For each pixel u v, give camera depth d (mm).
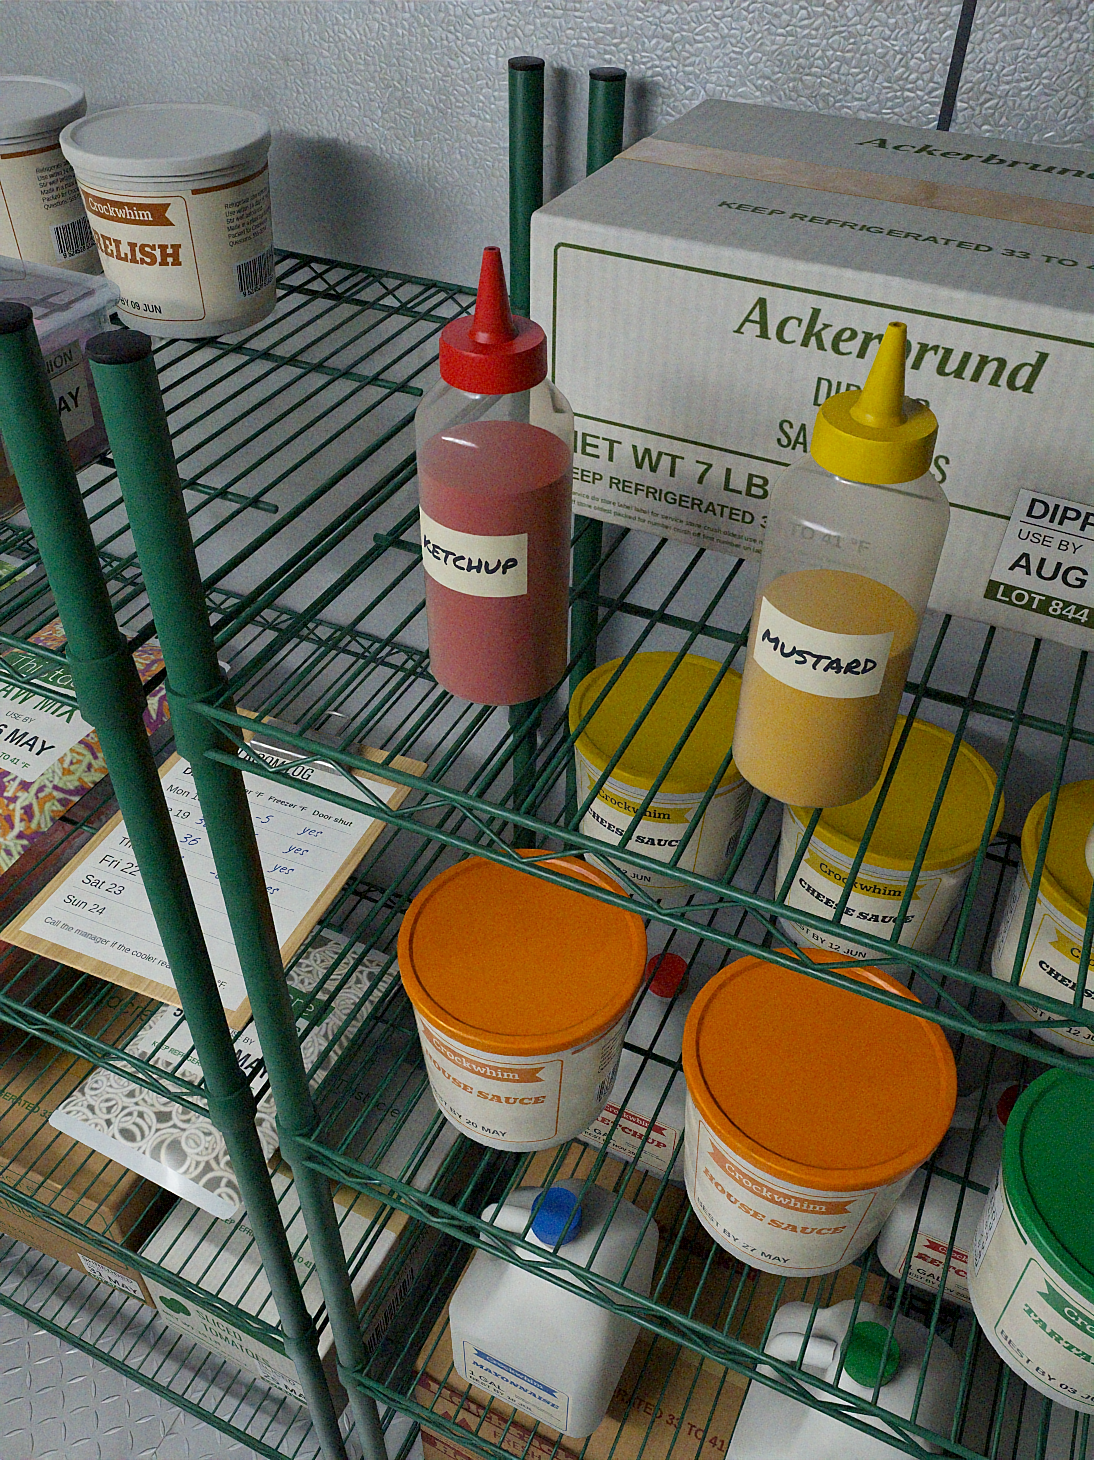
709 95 832
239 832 645
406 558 1222
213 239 845
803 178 657
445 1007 748
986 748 1058
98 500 1376
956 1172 1105
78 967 943
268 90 974
